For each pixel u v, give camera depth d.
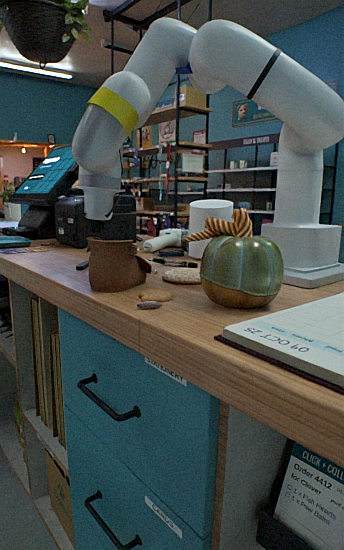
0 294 1.084
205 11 4.498
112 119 0.581
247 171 5.510
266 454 0.497
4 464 1.483
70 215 1.003
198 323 0.424
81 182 0.658
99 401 0.559
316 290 0.583
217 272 0.464
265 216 5.602
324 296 0.548
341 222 4.719
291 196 0.653
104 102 0.569
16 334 1.061
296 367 0.310
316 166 0.638
